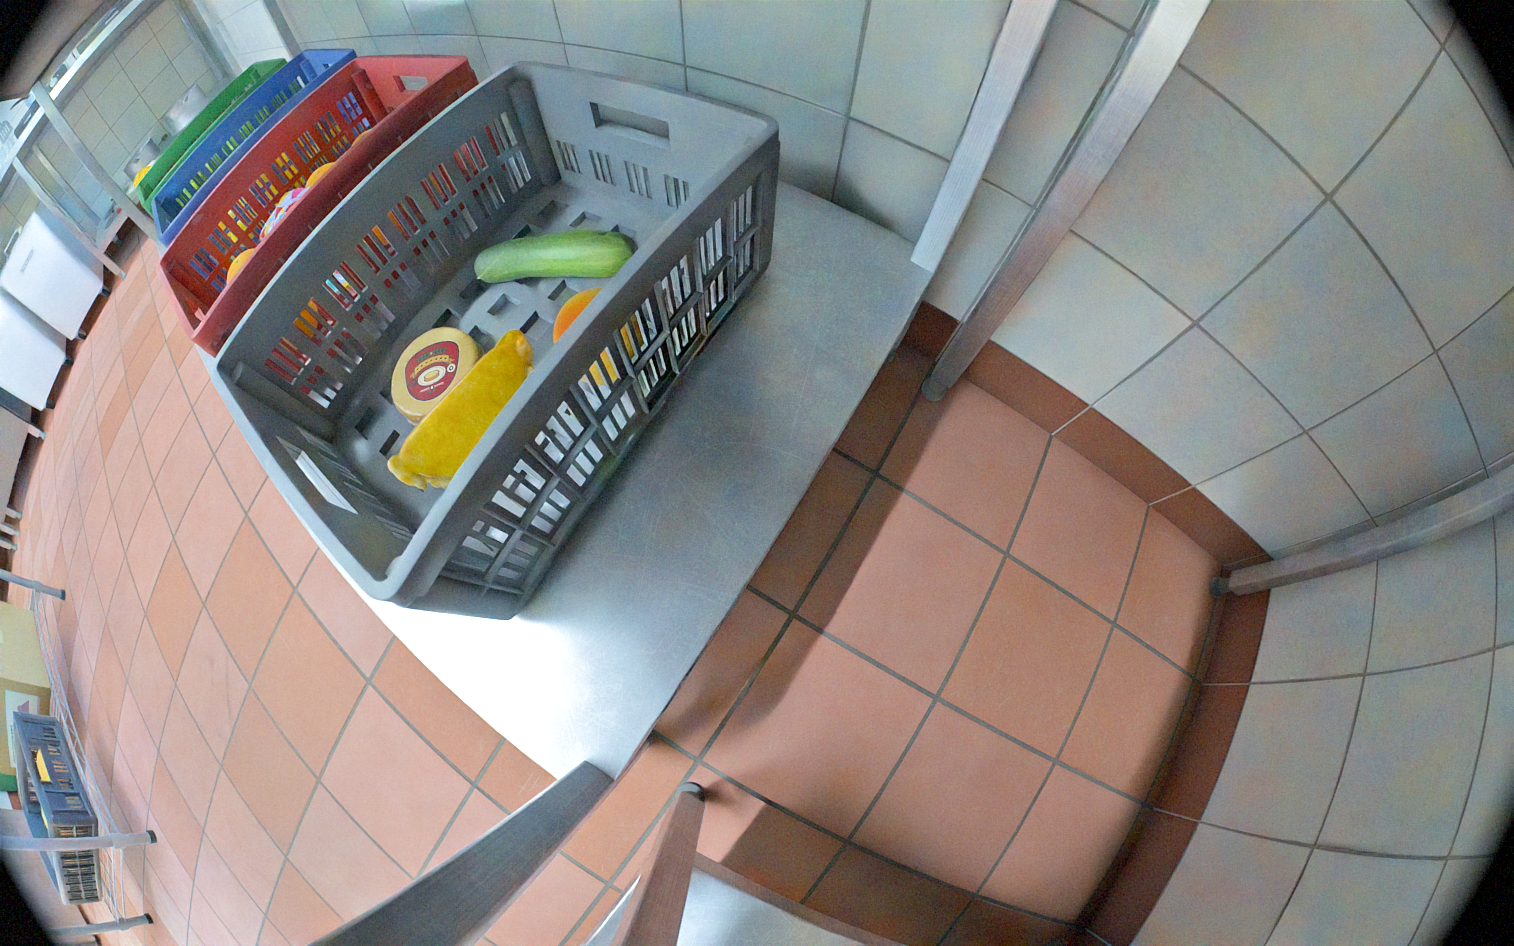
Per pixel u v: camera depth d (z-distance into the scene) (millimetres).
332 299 337
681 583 380
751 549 389
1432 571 180
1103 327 446
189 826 375
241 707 479
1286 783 278
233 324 301
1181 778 453
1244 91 170
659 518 395
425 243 483
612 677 355
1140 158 280
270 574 551
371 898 409
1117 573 580
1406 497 236
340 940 69
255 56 776
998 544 593
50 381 585
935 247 450
